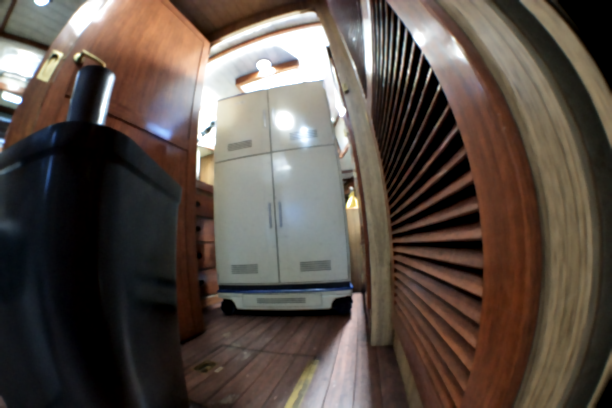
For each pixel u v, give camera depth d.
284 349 0.739
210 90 1.722
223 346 0.777
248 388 0.489
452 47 0.091
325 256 1.100
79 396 0.100
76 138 0.116
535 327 0.061
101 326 0.133
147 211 0.225
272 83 1.655
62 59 0.332
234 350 0.741
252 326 1.017
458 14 0.070
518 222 0.078
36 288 0.099
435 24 0.094
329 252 1.097
